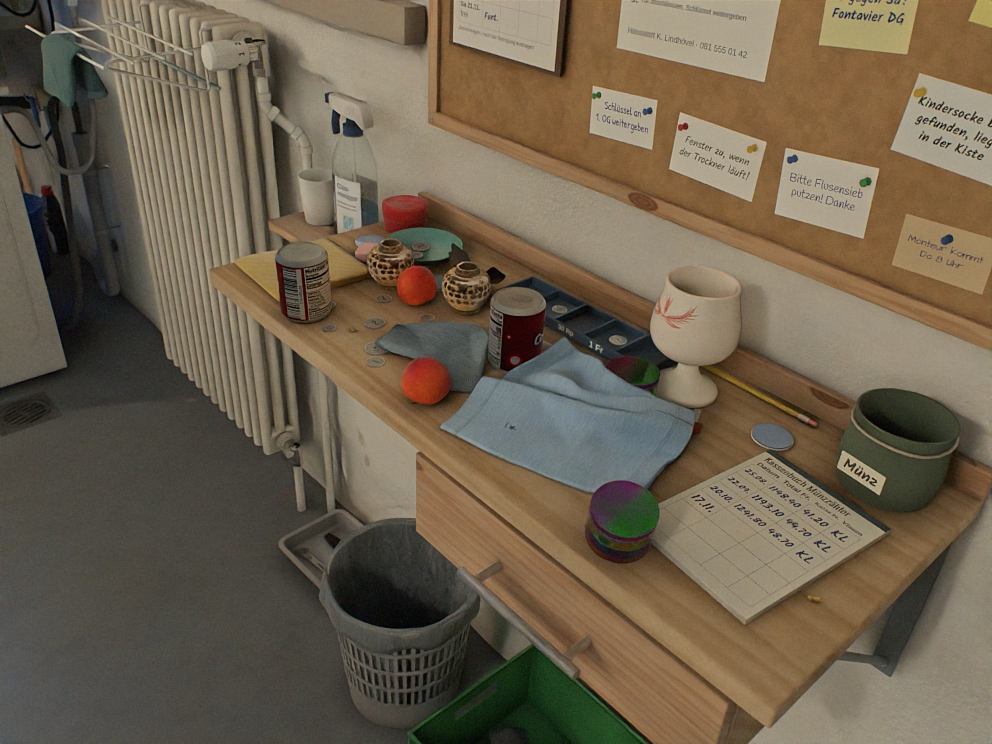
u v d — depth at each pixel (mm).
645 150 1061
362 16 1363
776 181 939
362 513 2095
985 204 786
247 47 1504
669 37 981
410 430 946
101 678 1689
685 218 1040
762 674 682
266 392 1974
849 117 855
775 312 1010
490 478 872
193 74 1654
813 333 981
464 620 1501
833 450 941
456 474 902
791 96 894
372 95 1488
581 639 818
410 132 1442
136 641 1768
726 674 684
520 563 868
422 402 960
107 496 2137
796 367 1013
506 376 1014
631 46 1025
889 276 878
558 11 1079
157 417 2426
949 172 801
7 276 2354
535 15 1110
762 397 1016
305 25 1572
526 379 1019
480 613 1808
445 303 1188
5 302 2380
